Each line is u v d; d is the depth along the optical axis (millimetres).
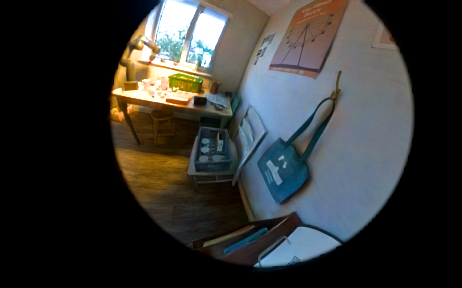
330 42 266
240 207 630
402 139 77
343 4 173
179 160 734
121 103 281
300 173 300
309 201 247
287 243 122
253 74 1007
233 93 1538
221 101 1072
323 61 307
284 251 95
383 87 127
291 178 321
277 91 565
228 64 1222
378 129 135
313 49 346
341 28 218
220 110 862
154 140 637
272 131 543
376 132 139
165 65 754
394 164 80
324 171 245
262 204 470
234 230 371
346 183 171
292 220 216
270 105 607
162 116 660
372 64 147
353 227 90
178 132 1031
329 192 203
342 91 240
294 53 461
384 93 125
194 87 883
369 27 125
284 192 323
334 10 219
